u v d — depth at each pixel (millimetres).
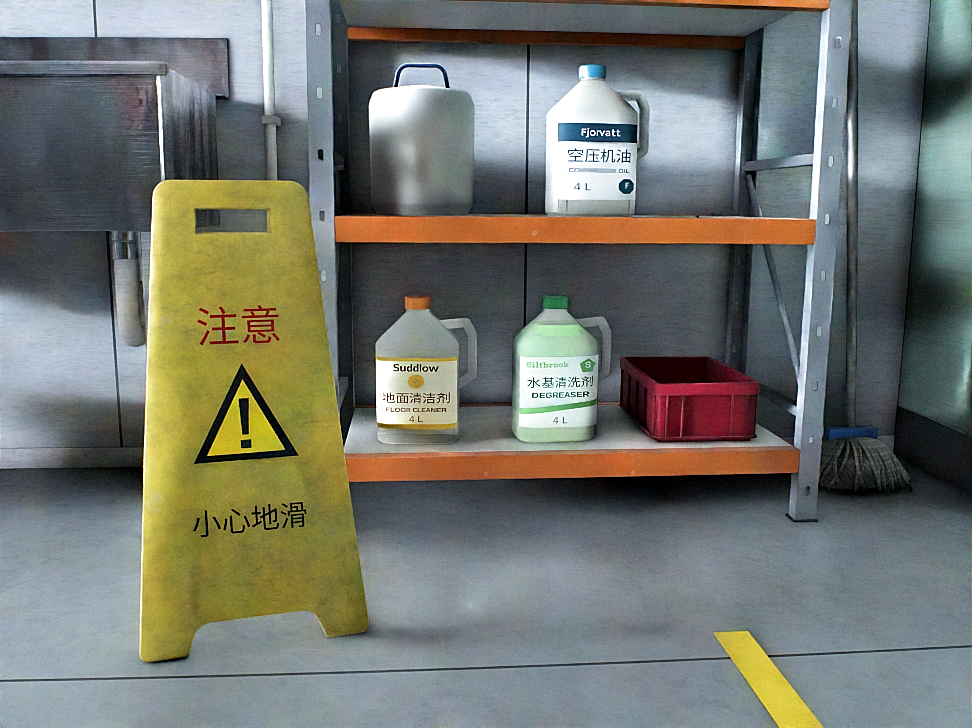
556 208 1594
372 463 1560
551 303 1648
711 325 2014
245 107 1849
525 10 1634
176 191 1184
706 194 1960
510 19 1715
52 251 1869
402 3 1582
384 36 1806
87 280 1885
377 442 1656
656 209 1957
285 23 1826
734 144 1945
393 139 1573
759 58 1885
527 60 1878
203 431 1165
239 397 1184
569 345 1631
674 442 1668
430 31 1811
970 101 1793
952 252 1864
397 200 1591
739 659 1140
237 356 1188
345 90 1843
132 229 1419
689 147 1938
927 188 1953
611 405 1975
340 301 1920
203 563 1149
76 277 1882
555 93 1895
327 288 1499
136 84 1380
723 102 1927
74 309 1894
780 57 1919
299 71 1845
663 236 1530
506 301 1966
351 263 1897
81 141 1388
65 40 1791
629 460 1597
